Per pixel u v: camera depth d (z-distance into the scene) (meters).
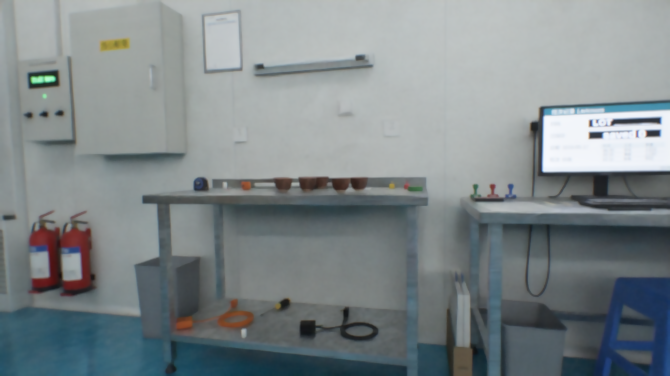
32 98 2.280
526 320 1.612
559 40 1.688
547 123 1.566
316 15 1.943
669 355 1.164
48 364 1.728
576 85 1.683
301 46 1.973
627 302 1.354
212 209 2.160
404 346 1.477
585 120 1.532
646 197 1.607
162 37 1.967
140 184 2.266
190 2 2.108
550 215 1.154
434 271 1.885
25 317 2.299
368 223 1.949
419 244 1.894
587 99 1.677
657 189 1.636
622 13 1.624
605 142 1.521
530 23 1.711
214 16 2.073
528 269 1.781
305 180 1.536
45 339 1.989
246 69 2.055
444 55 1.807
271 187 1.962
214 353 1.808
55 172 2.413
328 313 1.827
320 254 2.023
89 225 2.376
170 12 2.031
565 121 1.550
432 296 1.896
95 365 1.713
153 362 1.732
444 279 1.875
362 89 1.911
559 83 1.699
